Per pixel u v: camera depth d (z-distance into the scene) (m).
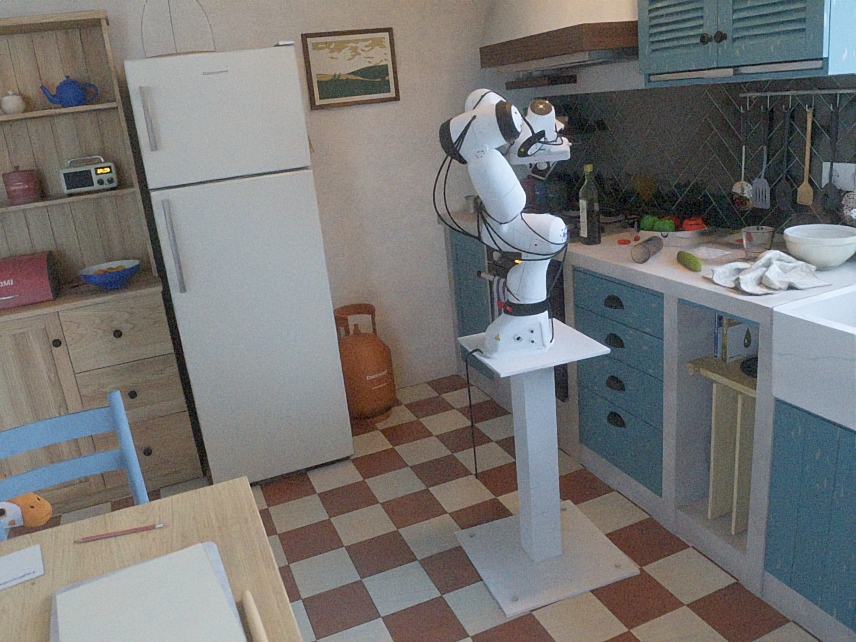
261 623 0.989
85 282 2.902
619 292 2.313
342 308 3.349
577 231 2.638
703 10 2.061
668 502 2.284
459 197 3.600
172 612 1.026
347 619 2.073
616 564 2.152
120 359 2.738
